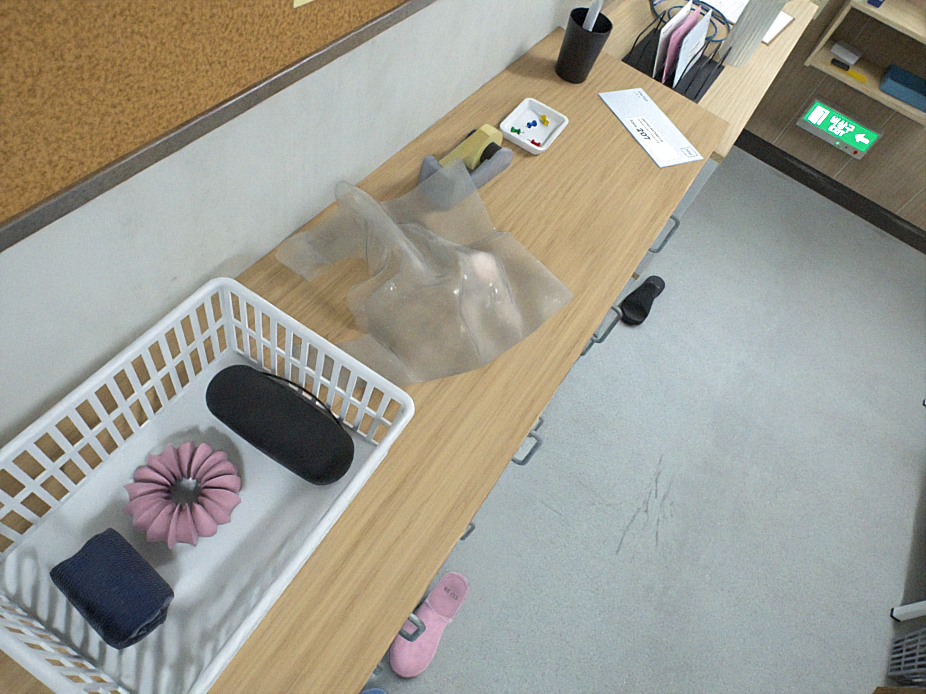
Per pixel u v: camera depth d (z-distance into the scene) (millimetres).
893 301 2508
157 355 635
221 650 414
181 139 486
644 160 1010
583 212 906
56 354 533
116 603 461
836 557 1797
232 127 558
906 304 2516
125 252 533
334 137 719
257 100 536
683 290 2269
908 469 2040
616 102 1081
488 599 1515
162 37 423
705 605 1630
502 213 866
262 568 545
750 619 1636
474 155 847
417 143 907
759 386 2094
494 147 855
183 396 614
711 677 1532
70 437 572
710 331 2185
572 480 1744
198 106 488
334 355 560
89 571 468
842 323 2365
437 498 618
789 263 2493
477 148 842
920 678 1649
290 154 662
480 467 647
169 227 563
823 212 2743
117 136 438
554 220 882
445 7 767
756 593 1681
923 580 1820
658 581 1637
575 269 838
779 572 1730
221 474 551
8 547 506
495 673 1428
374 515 595
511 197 889
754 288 2363
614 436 1855
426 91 858
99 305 544
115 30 390
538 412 700
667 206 957
